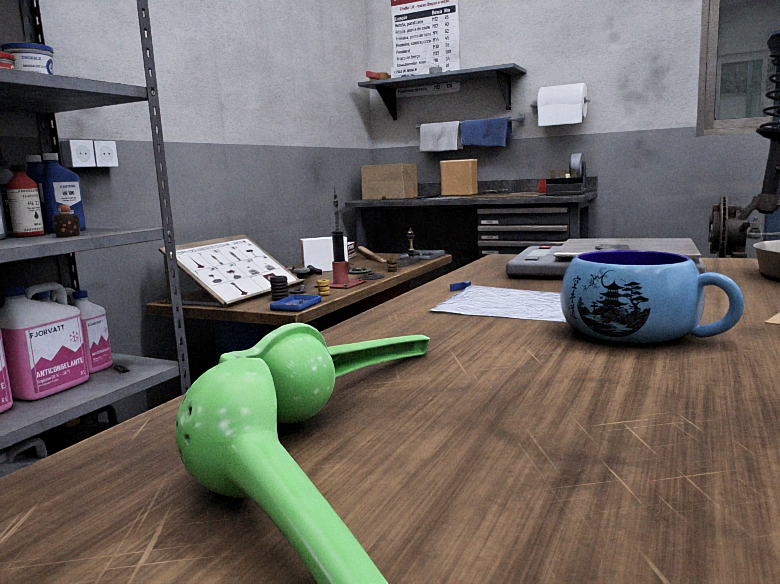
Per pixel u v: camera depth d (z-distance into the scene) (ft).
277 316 6.341
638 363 1.402
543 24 10.457
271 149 9.412
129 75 7.014
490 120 10.882
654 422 1.081
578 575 0.687
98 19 6.625
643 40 9.829
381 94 11.430
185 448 0.821
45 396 5.067
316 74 10.432
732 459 0.935
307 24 10.134
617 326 1.497
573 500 0.842
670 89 9.788
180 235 7.812
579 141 10.550
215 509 0.862
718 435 1.018
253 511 0.852
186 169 7.858
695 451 0.966
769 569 0.682
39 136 6.084
